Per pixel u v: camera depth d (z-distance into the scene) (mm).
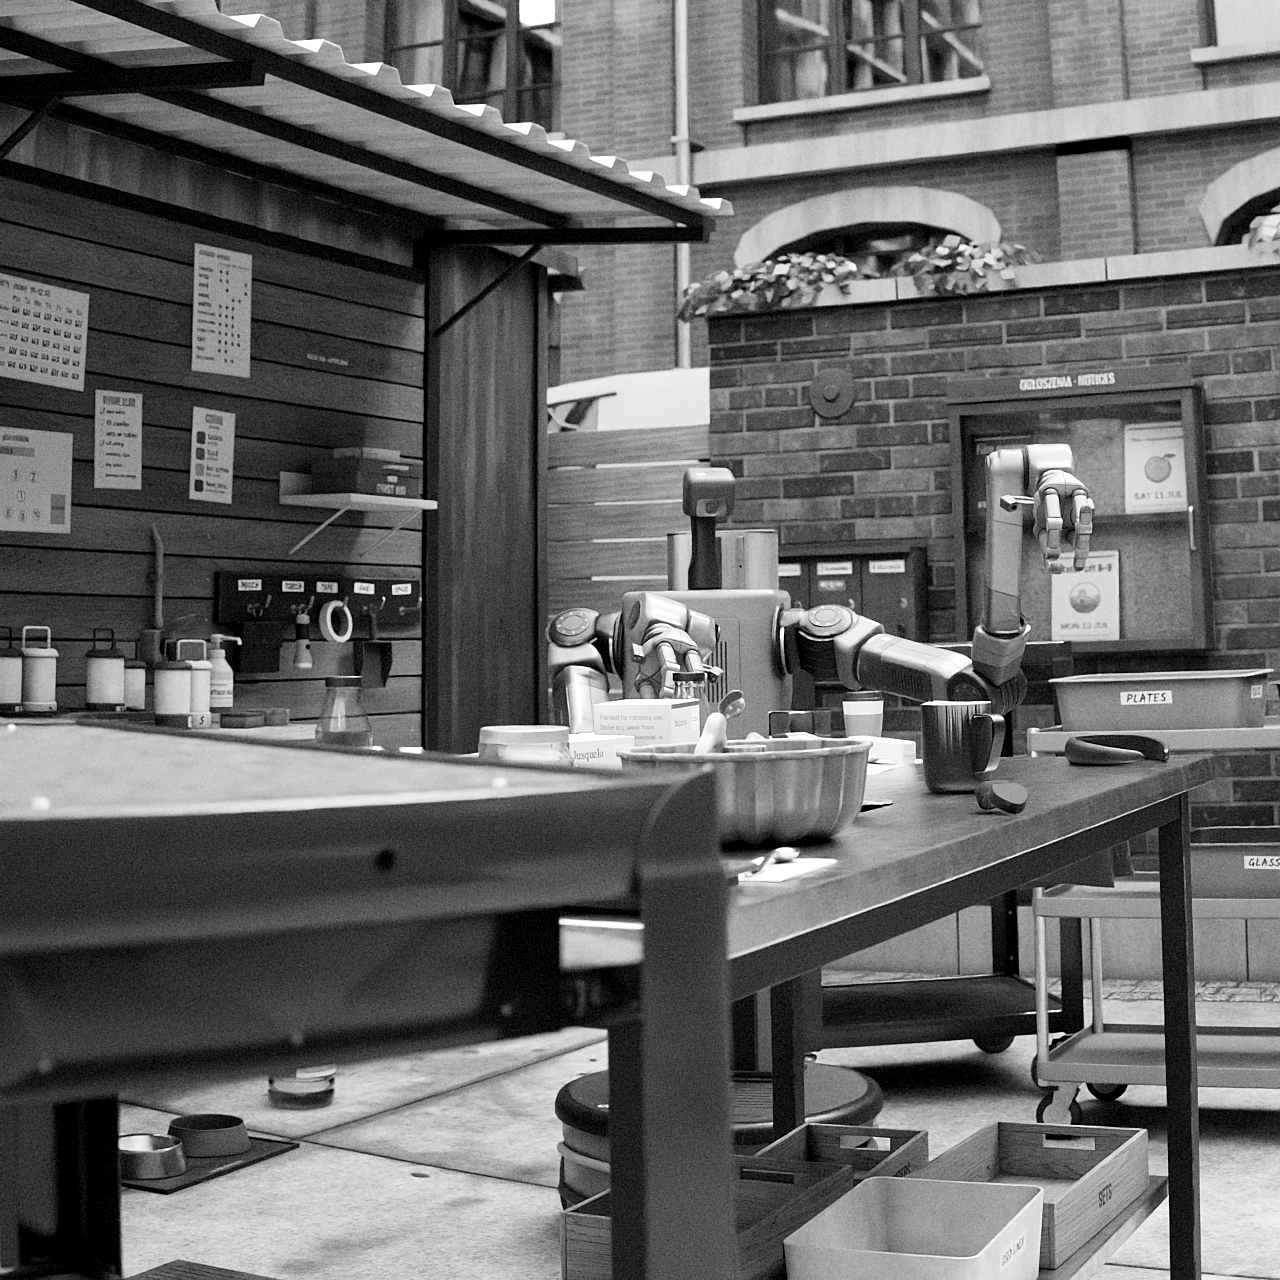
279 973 808
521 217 5434
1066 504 3171
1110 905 4130
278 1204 3623
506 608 6494
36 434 4278
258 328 5029
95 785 878
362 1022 828
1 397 4204
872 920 1903
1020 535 3320
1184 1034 2898
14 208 4315
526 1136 4202
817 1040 4416
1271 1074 3911
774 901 1629
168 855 737
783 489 6764
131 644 4452
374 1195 3710
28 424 4264
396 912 797
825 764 2010
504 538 6540
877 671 3562
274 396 5047
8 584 4142
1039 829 2257
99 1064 746
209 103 4274
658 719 2379
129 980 763
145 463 4584
